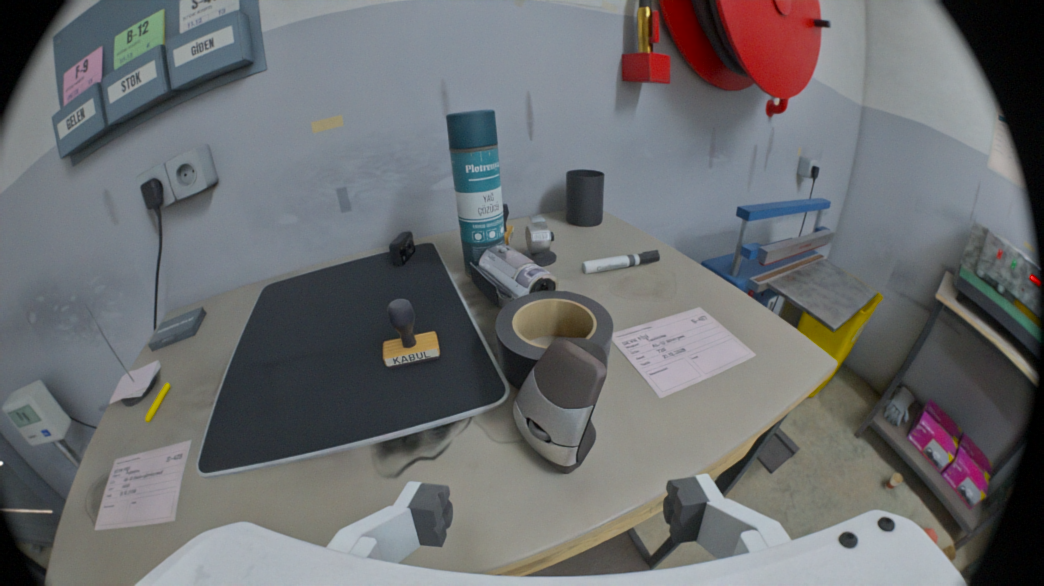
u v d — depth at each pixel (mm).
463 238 489
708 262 853
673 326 392
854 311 603
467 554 207
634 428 284
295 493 243
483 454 277
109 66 249
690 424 278
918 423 783
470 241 482
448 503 117
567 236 629
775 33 453
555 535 215
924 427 736
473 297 478
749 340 359
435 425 301
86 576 112
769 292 846
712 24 501
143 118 342
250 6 332
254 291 560
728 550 77
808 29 460
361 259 607
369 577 62
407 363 365
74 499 174
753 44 459
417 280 521
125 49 247
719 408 287
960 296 548
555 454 240
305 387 344
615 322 410
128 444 261
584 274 509
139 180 363
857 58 773
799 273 764
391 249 544
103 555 141
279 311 482
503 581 62
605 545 858
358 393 335
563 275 511
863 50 756
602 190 633
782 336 357
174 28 286
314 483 253
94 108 250
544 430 250
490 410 316
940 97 501
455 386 337
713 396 300
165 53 287
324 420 306
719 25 482
